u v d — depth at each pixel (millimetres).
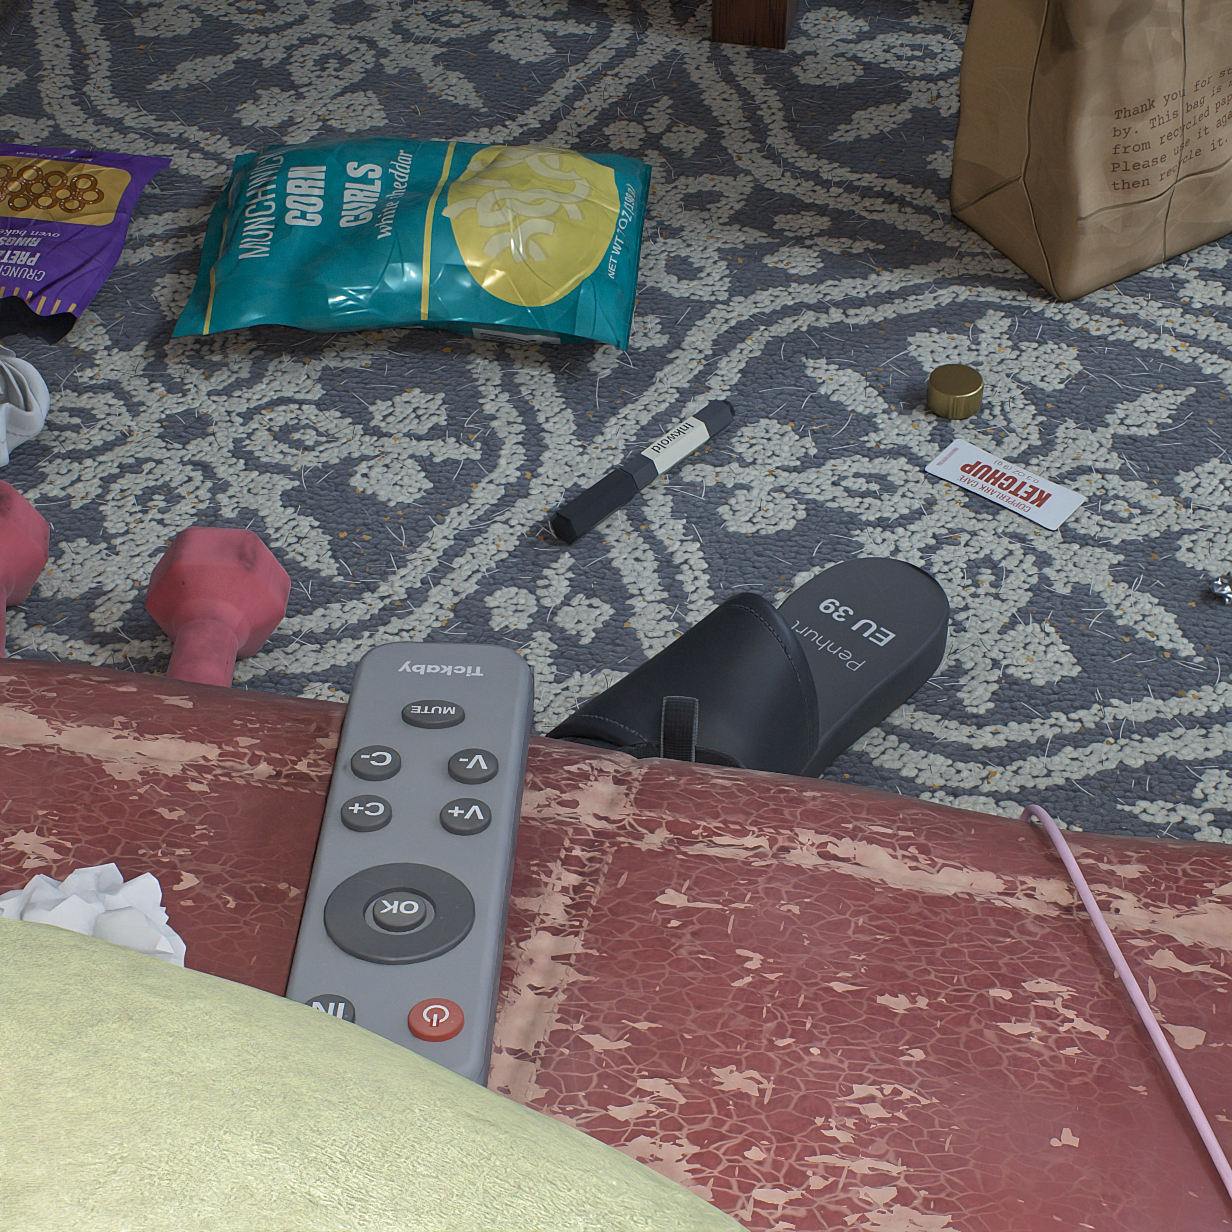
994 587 1422
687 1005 657
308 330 1535
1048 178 1571
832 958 672
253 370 1549
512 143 1711
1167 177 1569
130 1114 359
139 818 713
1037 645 1391
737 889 693
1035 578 1427
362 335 1572
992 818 733
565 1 1833
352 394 1534
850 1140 619
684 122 1731
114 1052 384
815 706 1284
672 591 1419
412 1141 373
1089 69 1493
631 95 1753
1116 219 1571
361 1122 375
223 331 1575
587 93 1754
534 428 1513
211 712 752
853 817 721
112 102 1744
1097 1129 627
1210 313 1590
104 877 659
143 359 1556
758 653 1266
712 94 1753
